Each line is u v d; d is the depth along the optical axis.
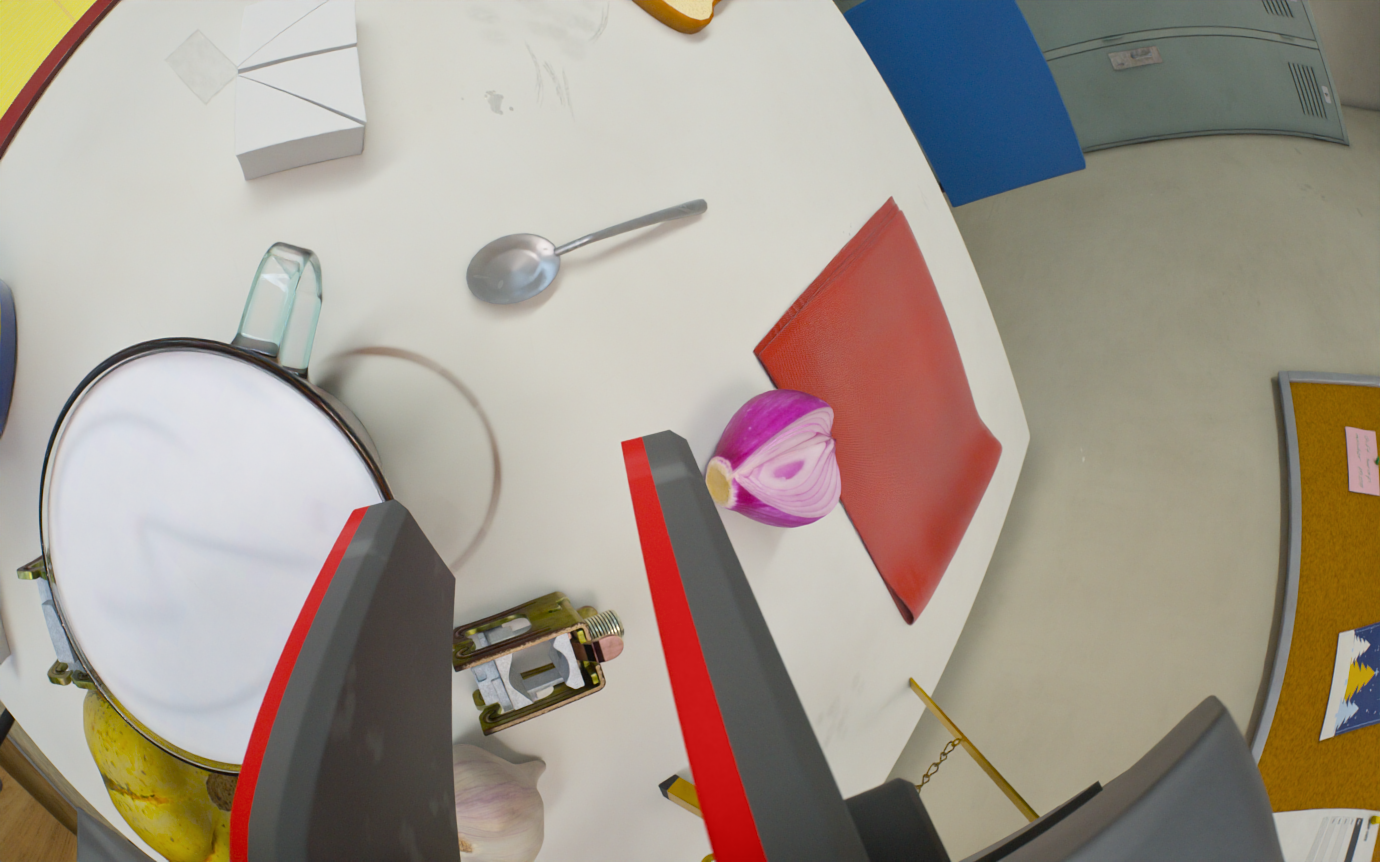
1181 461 0.448
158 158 0.104
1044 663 0.429
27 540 0.062
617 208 0.231
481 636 0.183
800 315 0.298
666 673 0.256
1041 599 0.481
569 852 0.219
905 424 0.379
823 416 0.243
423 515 0.184
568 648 0.186
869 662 0.377
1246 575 0.305
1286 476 0.311
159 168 0.106
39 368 0.073
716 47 0.265
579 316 0.222
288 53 0.116
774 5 0.296
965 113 0.618
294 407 0.071
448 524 0.190
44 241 0.064
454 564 0.191
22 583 0.053
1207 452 0.424
